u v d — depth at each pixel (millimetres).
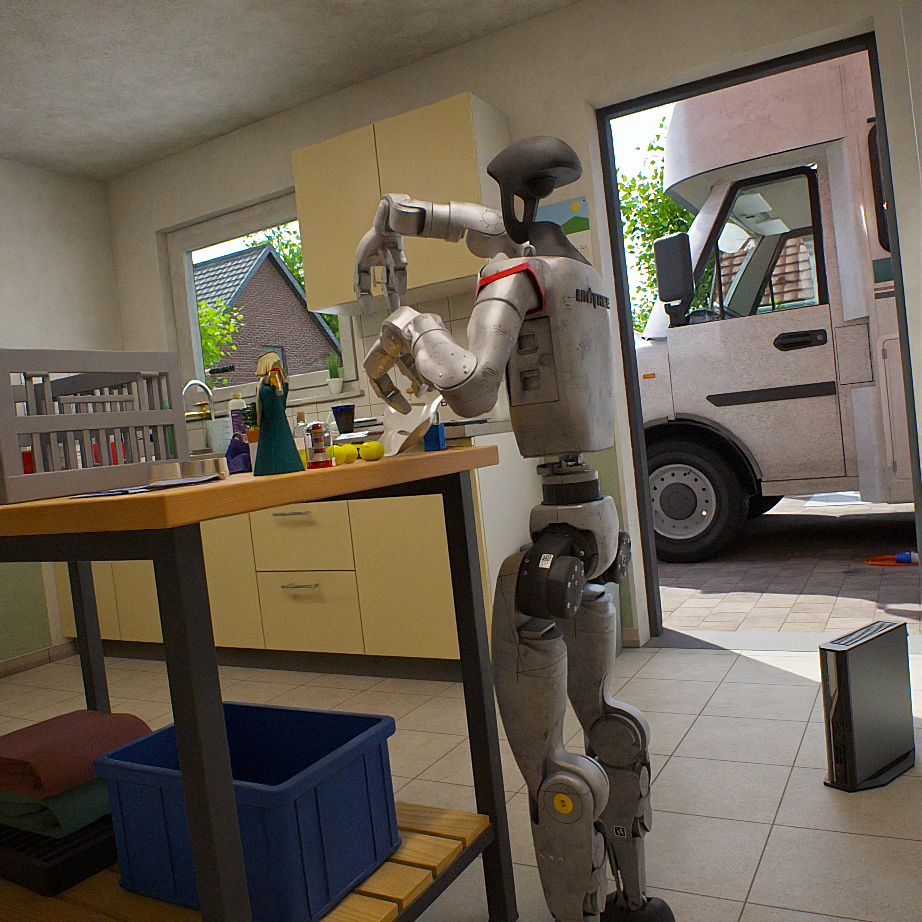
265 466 1062
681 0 2849
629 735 1331
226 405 4175
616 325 3168
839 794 1787
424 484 1455
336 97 3604
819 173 4258
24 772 1418
